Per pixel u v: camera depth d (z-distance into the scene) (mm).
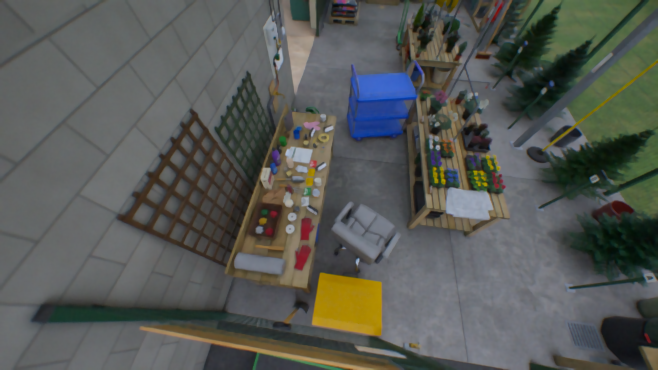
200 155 1795
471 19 6259
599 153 2876
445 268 2761
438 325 2448
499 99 4447
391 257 2830
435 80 4344
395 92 3139
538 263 2793
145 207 1344
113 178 1133
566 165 3097
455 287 2649
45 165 865
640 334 2118
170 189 1478
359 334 2404
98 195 1072
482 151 2777
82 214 1013
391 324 2452
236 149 2263
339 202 3235
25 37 767
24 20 759
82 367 1091
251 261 1876
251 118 2513
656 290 2628
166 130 1427
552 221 3088
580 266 2774
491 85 4683
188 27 1497
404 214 3139
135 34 1149
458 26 3911
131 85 1164
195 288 1950
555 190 3350
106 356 1209
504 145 3813
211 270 2175
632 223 2359
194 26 1550
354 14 5879
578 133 3649
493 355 2309
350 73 4884
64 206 942
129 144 1194
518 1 4853
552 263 2793
